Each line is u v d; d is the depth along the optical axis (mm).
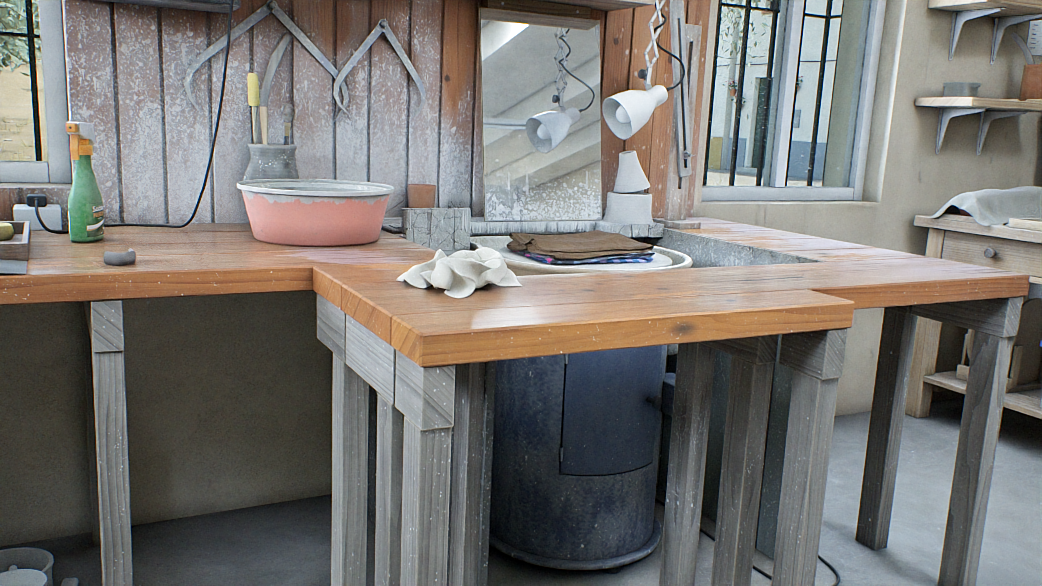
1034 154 3419
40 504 2025
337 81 2116
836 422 3120
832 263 1874
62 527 2056
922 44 3031
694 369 1695
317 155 2147
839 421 3132
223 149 2045
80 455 2043
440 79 2260
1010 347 1876
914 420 3186
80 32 1871
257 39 2033
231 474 2214
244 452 2218
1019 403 2895
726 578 1645
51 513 2039
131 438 2087
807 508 1519
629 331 1260
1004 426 3168
